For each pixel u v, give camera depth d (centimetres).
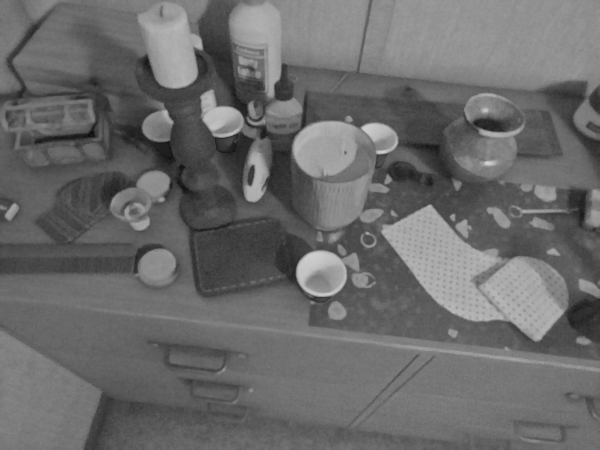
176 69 38.0
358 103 70.6
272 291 54.0
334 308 53.1
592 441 94.5
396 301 54.0
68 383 102.5
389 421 100.8
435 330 52.3
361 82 74.6
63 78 60.8
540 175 65.7
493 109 58.5
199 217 57.4
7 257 54.4
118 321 58.6
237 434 122.9
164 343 65.0
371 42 71.5
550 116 71.7
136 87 59.8
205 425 123.7
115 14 66.6
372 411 92.8
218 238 55.9
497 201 62.7
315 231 58.7
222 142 62.4
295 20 70.3
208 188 52.6
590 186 65.0
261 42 60.3
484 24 67.5
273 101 59.2
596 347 52.1
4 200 57.6
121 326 60.4
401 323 52.5
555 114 72.7
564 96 75.1
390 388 73.8
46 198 59.5
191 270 54.9
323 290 53.9
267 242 55.9
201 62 41.7
